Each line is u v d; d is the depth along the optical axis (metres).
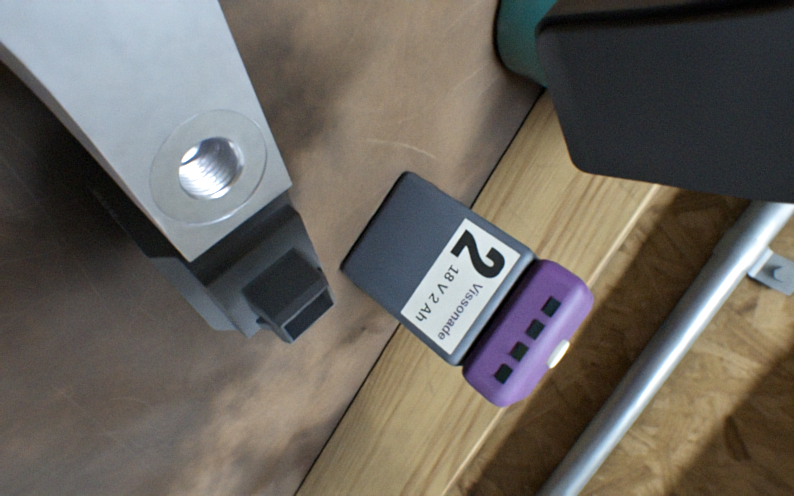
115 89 0.066
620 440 0.289
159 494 0.238
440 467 0.320
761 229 0.249
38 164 0.119
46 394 0.158
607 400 0.283
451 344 0.211
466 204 0.321
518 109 0.301
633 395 0.270
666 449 0.278
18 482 0.171
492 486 0.324
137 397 0.189
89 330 0.156
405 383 0.338
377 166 0.224
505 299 0.210
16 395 0.151
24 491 0.175
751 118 0.064
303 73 0.165
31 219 0.125
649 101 0.071
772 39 0.056
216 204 0.091
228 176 0.092
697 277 0.267
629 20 0.065
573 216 0.294
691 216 0.282
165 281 0.169
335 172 0.205
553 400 0.310
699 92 0.065
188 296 0.122
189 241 0.090
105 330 0.161
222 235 0.096
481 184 0.321
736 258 0.252
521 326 0.200
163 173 0.079
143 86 0.069
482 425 0.309
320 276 0.115
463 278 0.215
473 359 0.206
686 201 0.284
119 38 0.063
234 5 0.134
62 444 0.175
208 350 0.206
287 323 0.119
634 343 0.291
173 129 0.076
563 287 0.197
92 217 0.137
